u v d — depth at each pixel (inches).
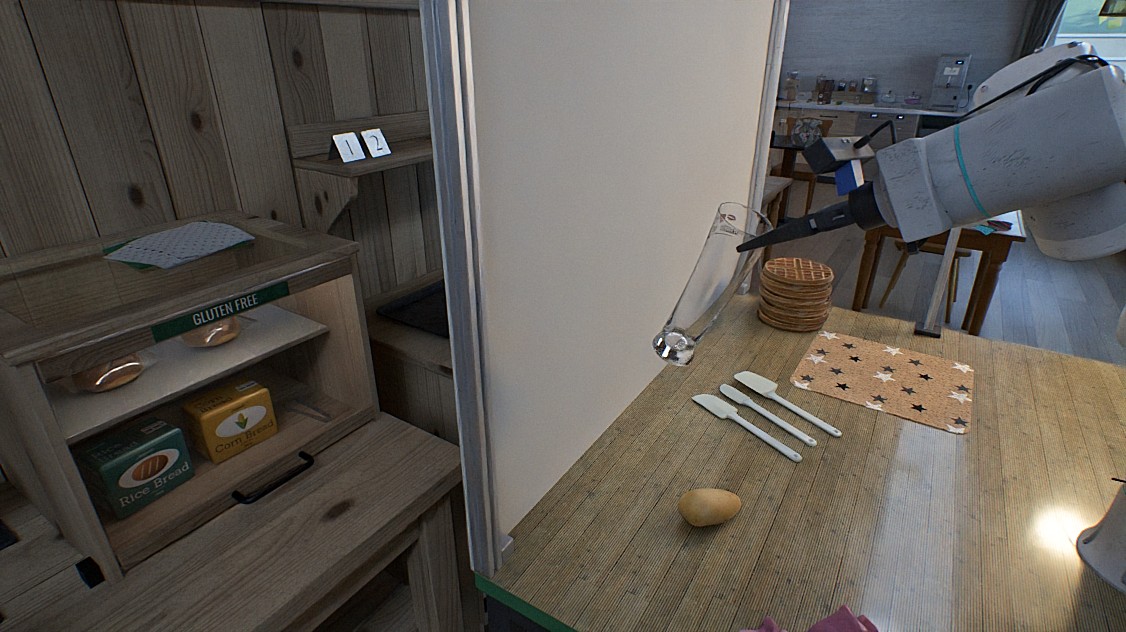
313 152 53.59
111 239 41.24
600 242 37.58
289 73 51.06
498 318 29.81
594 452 42.77
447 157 23.57
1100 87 18.61
